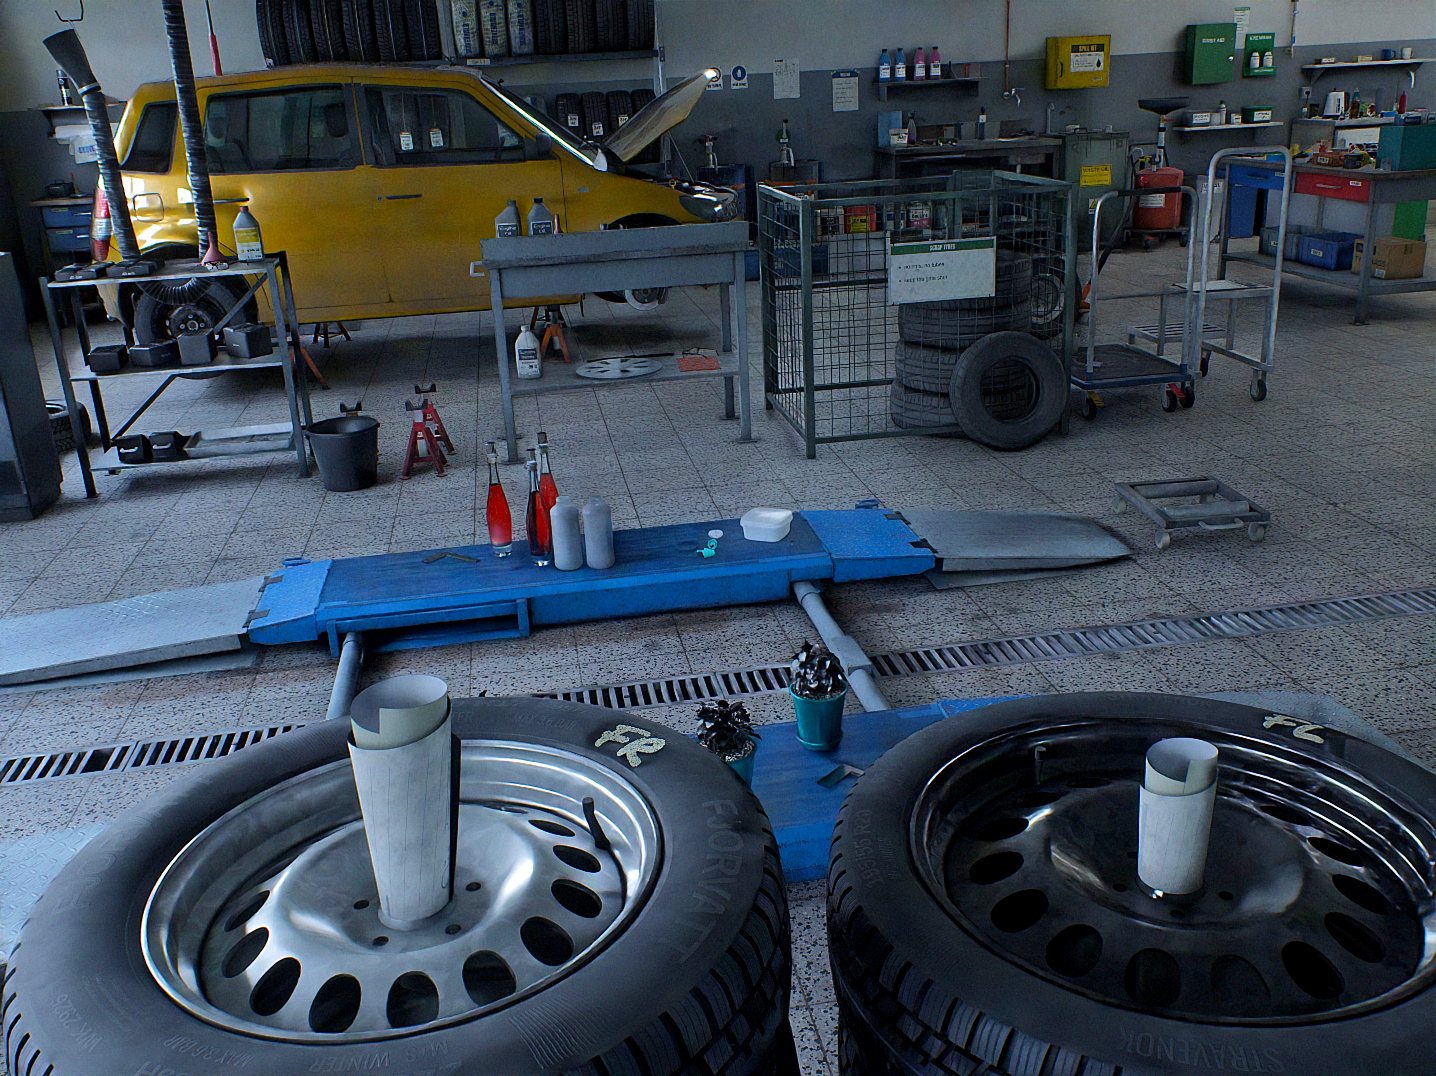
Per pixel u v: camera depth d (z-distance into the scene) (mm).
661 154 10054
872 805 1416
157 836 1246
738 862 1158
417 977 1213
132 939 1108
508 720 1436
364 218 6698
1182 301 8282
